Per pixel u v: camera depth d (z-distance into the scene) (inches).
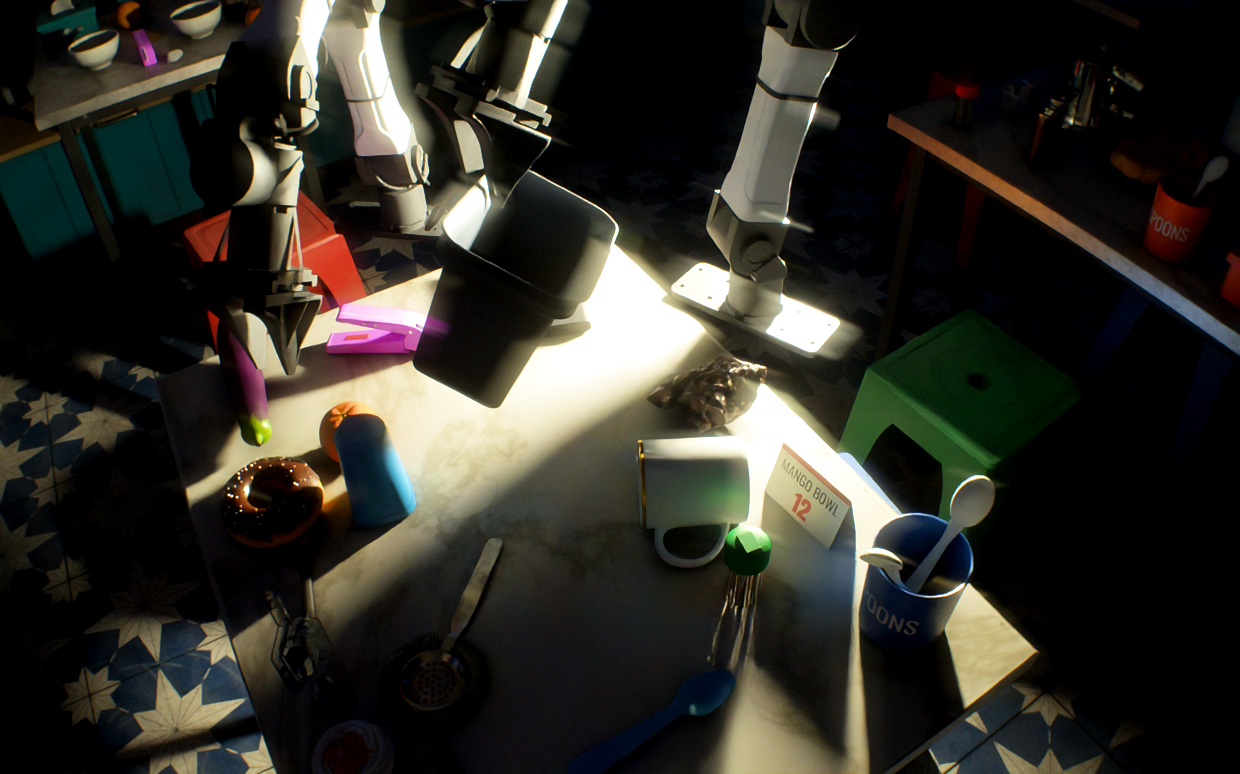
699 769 26.36
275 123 27.88
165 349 86.99
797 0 31.66
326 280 70.34
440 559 32.46
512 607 30.90
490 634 30.11
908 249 62.78
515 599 31.14
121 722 57.00
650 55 123.31
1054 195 49.66
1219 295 42.61
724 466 31.38
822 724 27.27
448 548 32.82
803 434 36.52
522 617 30.59
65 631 62.41
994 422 52.28
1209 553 57.85
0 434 78.42
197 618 63.70
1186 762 52.26
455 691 28.37
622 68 122.16
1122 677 57.58
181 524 70.39
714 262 94.52
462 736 27.33
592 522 33.57
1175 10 74.64
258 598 31.20
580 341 41.13
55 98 66.22
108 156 92.48
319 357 40.87
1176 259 44.42
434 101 29.64
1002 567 65.29
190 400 38.98
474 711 27.98
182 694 58.91
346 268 71.06
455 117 30.57
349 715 27.84
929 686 28.01
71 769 54.02
